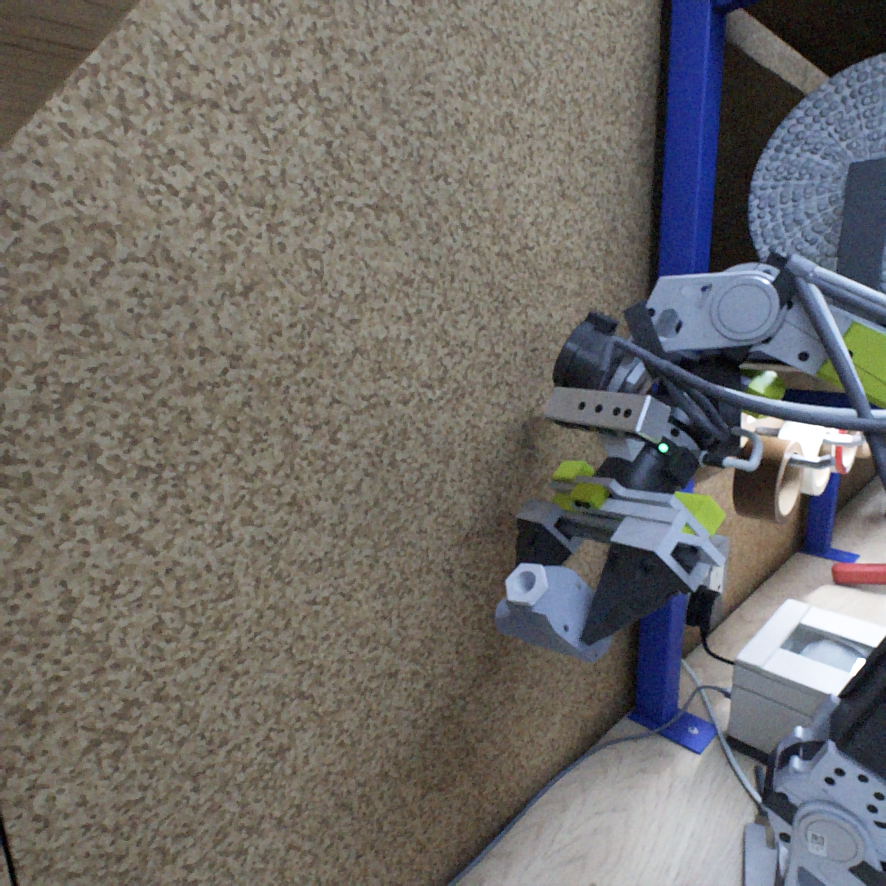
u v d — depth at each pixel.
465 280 0.471
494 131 0.469
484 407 0.509
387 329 0.425
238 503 0.365
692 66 0.589
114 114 0.290
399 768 0.501
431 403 0.465
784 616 0.778
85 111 0.282
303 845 0.440
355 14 0.371
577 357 0.477
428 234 0.438
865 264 0.554
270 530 0.383
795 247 0.607
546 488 0.591
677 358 0.466
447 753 0.543
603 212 0.589
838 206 0.575
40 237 0.277
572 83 0.527
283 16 0.340
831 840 0.434
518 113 0.485
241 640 0.380
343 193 0.384
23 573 0.291
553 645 0.400
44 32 0.094
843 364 0.340
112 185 0.294
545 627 0.374
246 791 0.399
